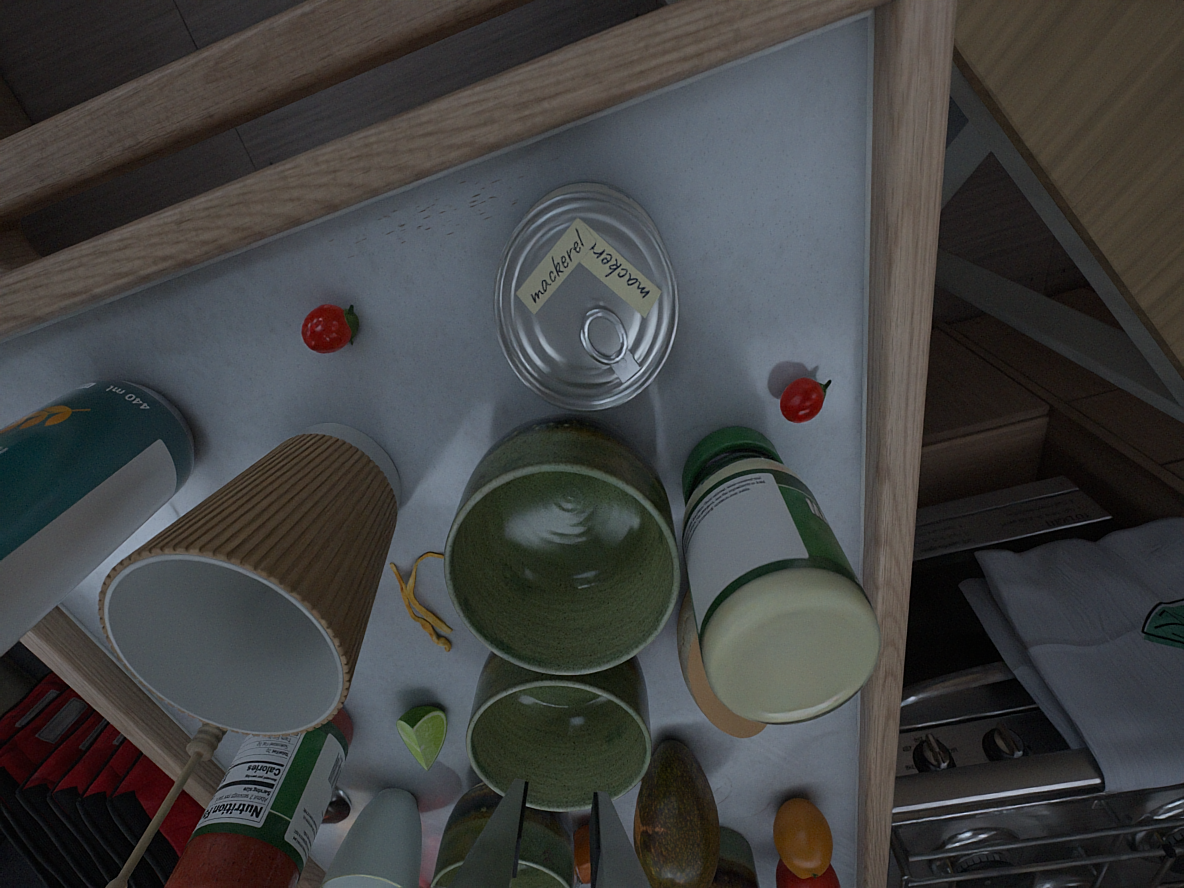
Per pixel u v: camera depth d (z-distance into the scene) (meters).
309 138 1.023
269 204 0.213
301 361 0.268
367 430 0.287
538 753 0.359
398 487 0.298
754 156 0.221
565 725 0.373
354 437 0.280
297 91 0.272
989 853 0.574
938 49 0.187
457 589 0.250
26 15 0.934
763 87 0.210
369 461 0.275
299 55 0.261
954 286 0.792
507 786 0.333
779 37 0.186
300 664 0.256
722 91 0.210
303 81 0.267
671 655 0.373
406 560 0.332
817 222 0.234
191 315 0.257
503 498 0.287
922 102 0.194
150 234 0.220
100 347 0.265
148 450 0.254
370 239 0.239
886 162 0.208
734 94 0.211
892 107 0.198
